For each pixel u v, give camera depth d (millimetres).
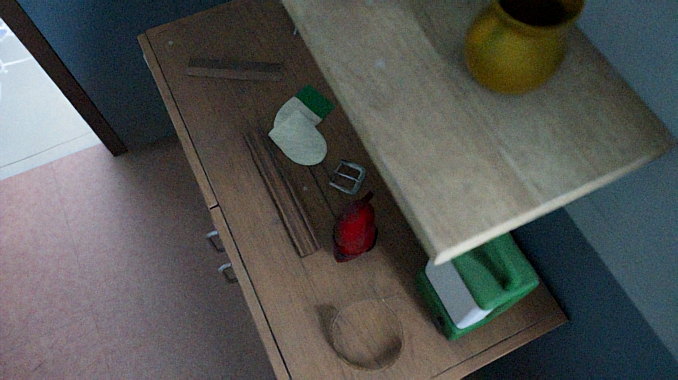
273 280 819
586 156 483
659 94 492
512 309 802
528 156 483
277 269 826
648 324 644
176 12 1469
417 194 466
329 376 759
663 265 578
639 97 511
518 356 1067
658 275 592
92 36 1413
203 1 1478
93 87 1562
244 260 832
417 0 564
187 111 951
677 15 445
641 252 602
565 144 489
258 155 909
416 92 513
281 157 912
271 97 966
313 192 883
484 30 471
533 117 501
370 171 901
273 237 849
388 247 842
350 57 531
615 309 693
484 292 588
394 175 475
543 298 809
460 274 606
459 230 452
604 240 655
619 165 480
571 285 769
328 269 826
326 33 544
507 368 1153
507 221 456
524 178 474
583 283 738
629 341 694
